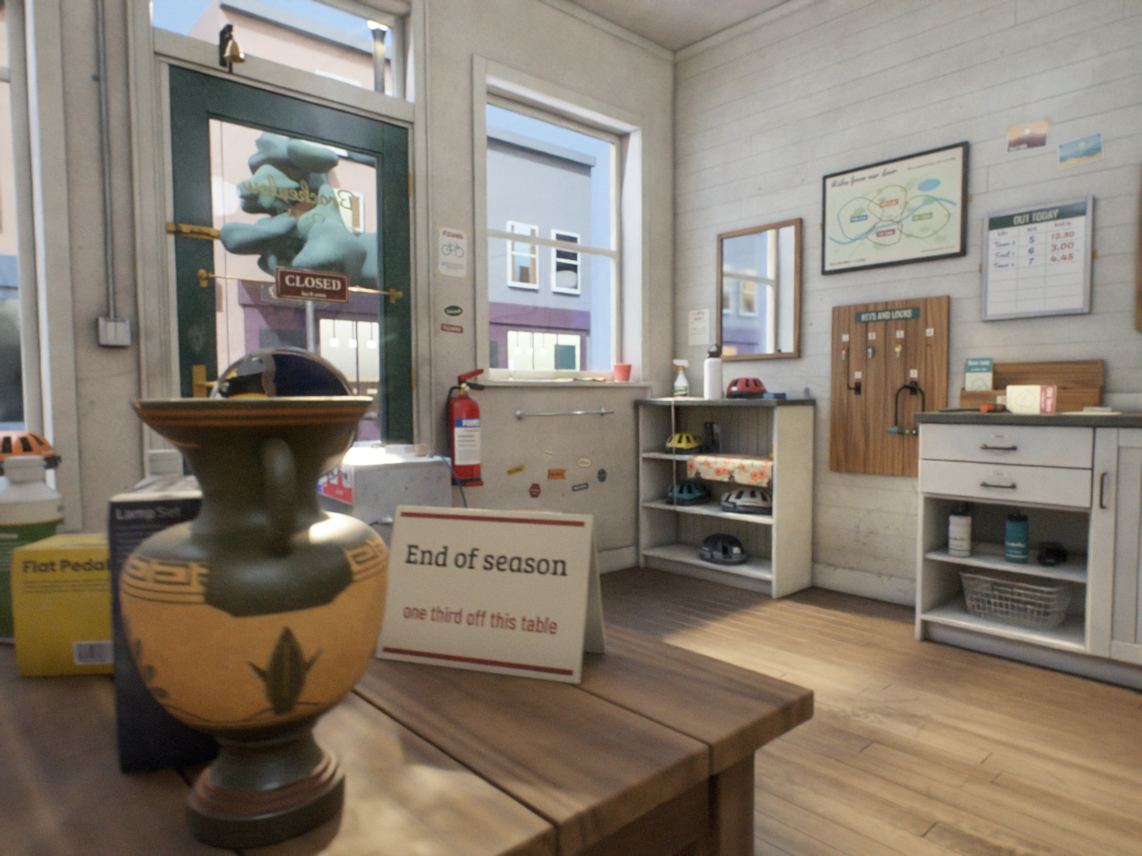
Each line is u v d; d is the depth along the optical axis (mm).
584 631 728
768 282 3826
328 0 2966
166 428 398
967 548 2807
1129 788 1805
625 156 4150
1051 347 2903
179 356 2564
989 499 2677
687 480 4061
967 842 1592
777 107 3759
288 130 2781
